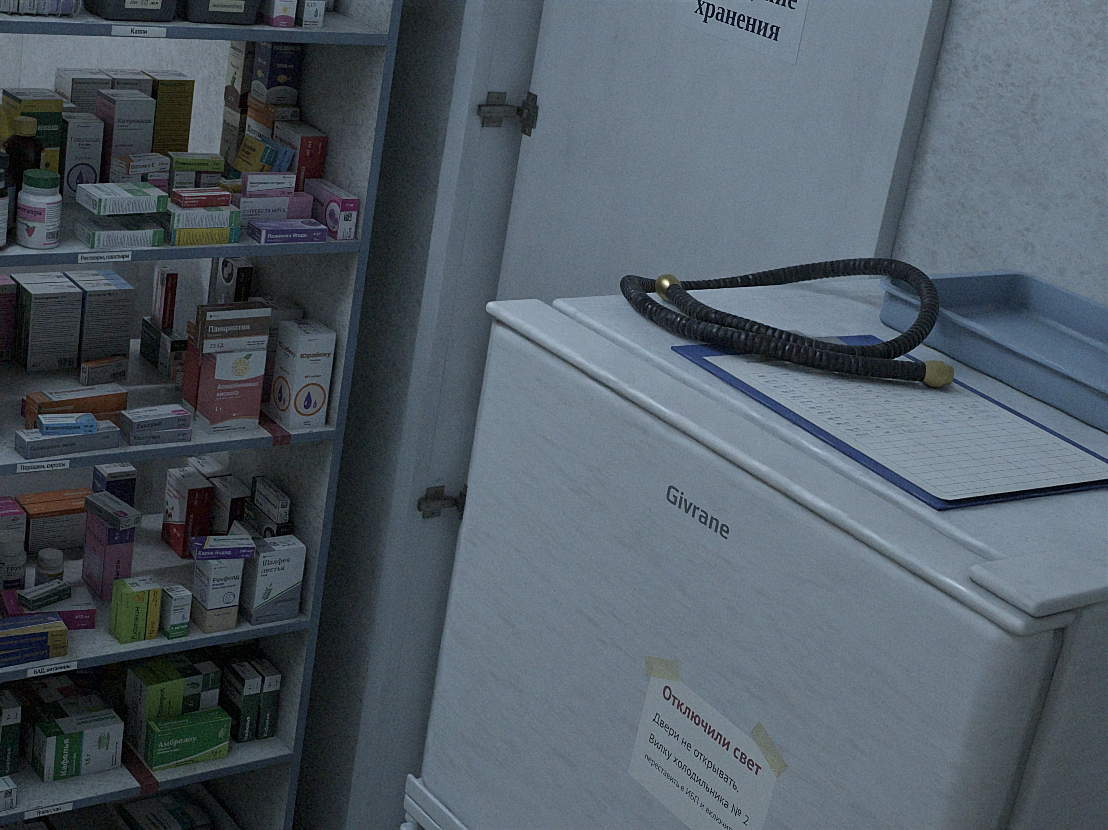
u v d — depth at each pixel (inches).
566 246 104.28
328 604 124.35
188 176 102.96
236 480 119.67
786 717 52.25
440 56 108.18
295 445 113.89
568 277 104.38
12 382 108.30
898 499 51.80
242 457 119.63
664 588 56.04
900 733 48.80
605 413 57.58
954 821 47.74
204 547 108.88
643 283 67.09
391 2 101.05
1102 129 72.28
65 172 102.56
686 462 54.73
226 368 105.03
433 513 114.33
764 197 91.28
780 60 89.55
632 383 56.80
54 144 101.55
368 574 119.83
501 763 63.86
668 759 56.56
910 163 80.06
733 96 92.40
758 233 91.85
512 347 61.19
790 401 57.30
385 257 114.85
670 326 61.72
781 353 59.99
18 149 97.01
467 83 104.20
